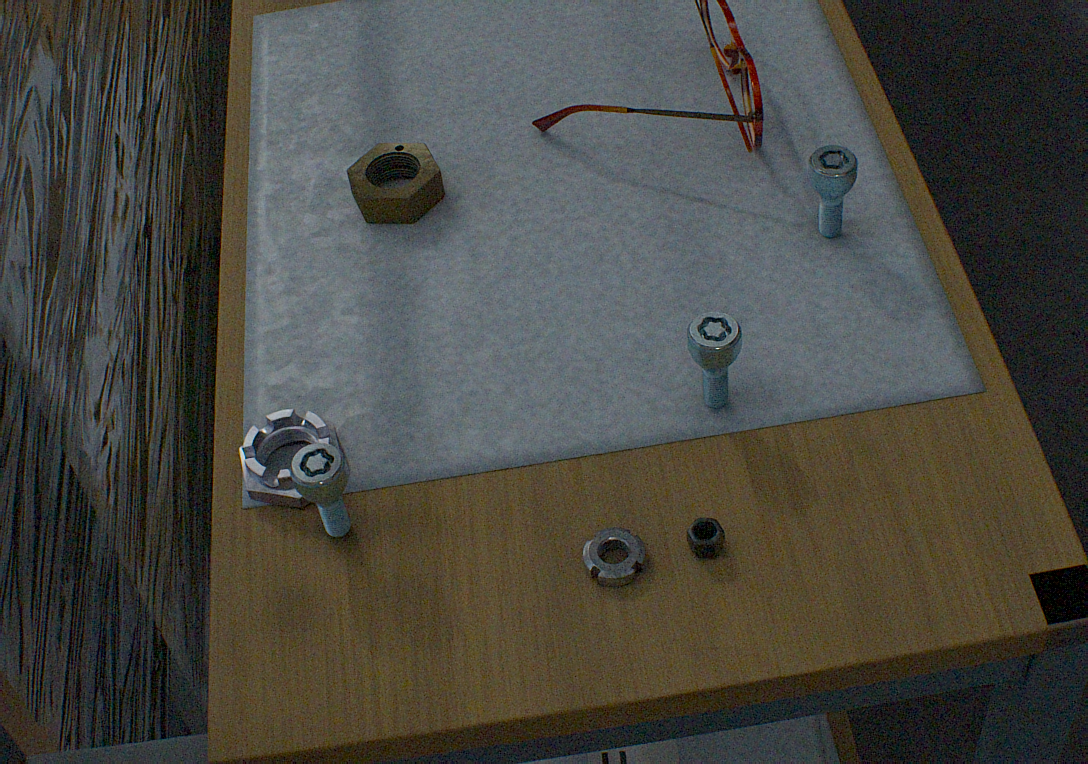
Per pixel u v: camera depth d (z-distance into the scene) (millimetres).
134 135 1754
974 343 720
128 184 1298
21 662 979
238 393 750
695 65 885
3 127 1999
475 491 694
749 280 763
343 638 648
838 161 742
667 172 824
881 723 1480
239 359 766
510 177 835
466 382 738
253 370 759
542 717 614
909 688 640
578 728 624
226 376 759
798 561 649
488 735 620
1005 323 1812
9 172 1736
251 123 894
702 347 672
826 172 738
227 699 633
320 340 768
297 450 721
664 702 617
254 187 854
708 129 845
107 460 1101
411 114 882
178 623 1091
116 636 1647
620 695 616
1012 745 689
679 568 654
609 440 704
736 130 842
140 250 1503
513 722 615
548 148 848
